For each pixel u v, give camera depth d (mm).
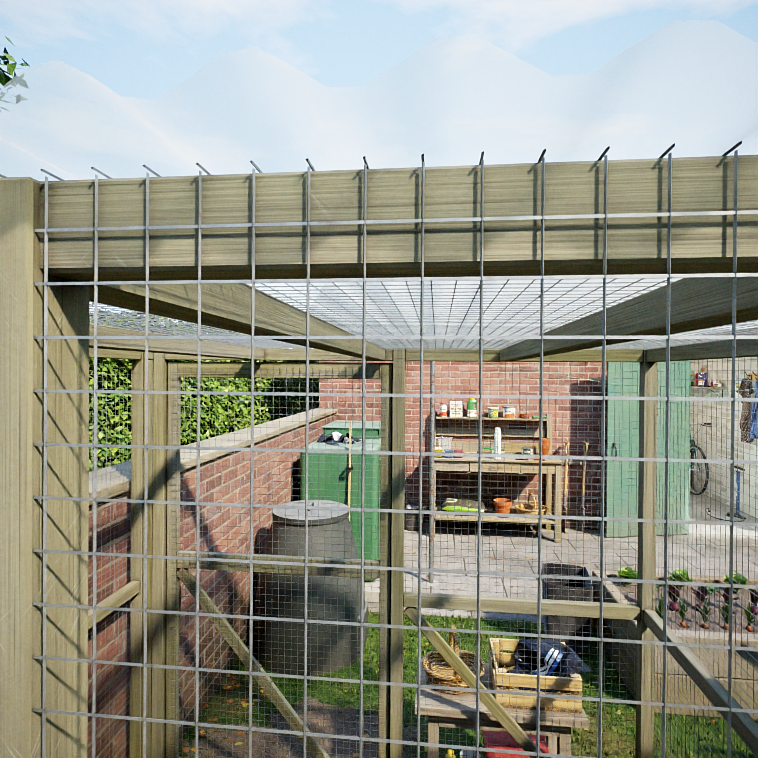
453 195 226
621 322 626
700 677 1402
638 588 1820
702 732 2602
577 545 5445
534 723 1916
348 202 231
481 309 221
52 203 247
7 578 244
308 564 230
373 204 230
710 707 212
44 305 244
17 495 244
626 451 5711
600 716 216
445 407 6051
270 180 235
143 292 336
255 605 3317
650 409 1784
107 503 1942
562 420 6046
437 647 1883
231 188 237
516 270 235
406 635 3544
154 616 1993
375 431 4788
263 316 567
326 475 4221
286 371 1945
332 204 232
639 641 215
